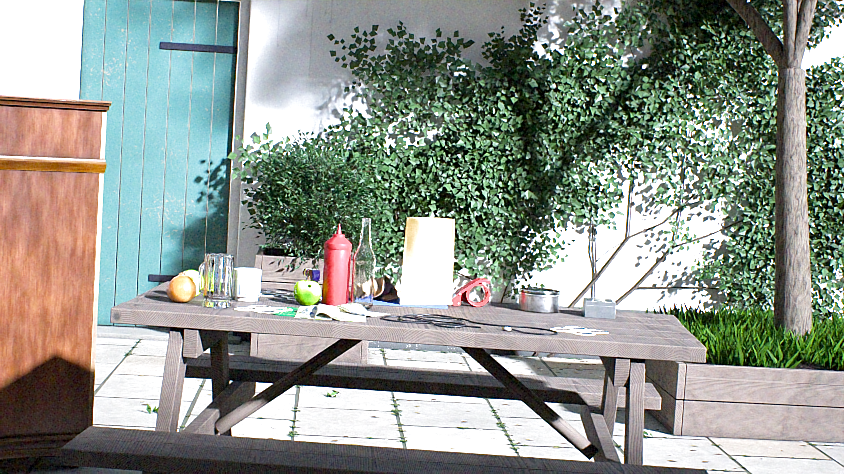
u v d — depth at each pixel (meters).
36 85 8.476
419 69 8.522
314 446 3.884
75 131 5.246
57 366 5.292
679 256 8.775
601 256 8.747
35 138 5.170
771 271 8.635
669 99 8.532
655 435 6.641
